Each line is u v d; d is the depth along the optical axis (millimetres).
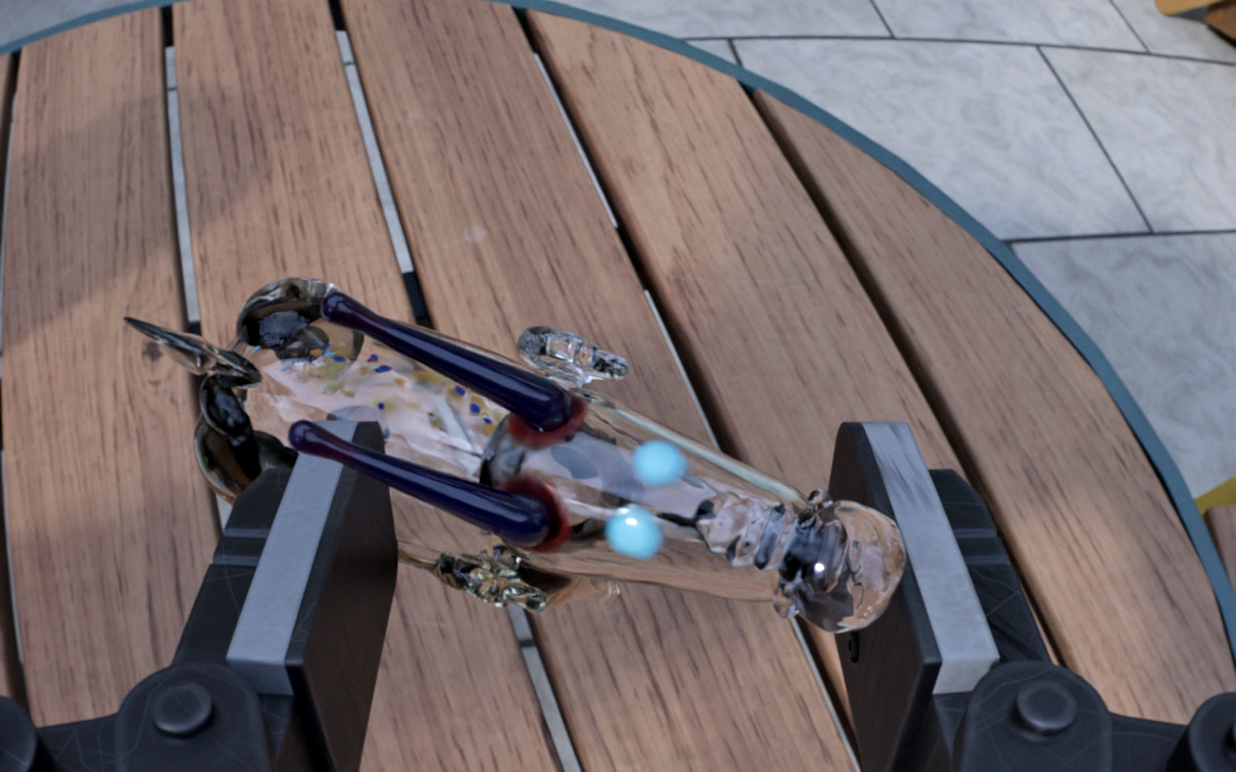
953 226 421
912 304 396
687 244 398
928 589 85
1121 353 1351
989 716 72
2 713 68
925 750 81
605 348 369
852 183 427
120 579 303
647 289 403
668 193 411
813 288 394
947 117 1562
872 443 104
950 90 1601
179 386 342
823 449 357
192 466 327
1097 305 1392
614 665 310
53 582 299
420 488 79
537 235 393
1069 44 1739
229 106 415
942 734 77
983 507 101
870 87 1575
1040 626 331
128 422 332
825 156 433
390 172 404
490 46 448
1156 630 332
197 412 341
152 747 68
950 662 78
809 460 354
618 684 307
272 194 391
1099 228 1479
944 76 1619
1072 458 367
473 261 383
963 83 1617
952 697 80
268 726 76
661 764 295
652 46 459
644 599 322
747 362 373
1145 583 342
